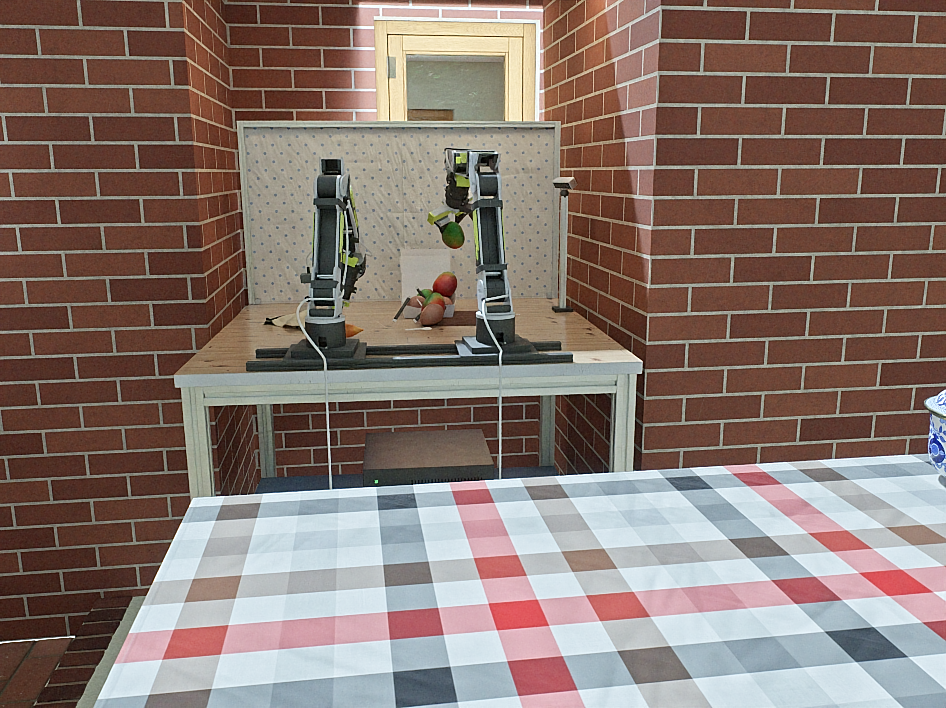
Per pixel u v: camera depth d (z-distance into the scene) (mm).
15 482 2448
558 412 3154
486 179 1973
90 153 2281
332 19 3069
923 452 2349
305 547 844
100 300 2370
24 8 2181
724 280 2148
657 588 758
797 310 2197
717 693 605
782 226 2139
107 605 2508
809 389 2253
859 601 733
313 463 3431
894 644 666
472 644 669
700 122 2049
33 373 2387
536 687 613
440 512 929
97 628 2381
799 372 2237
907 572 785
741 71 2036
